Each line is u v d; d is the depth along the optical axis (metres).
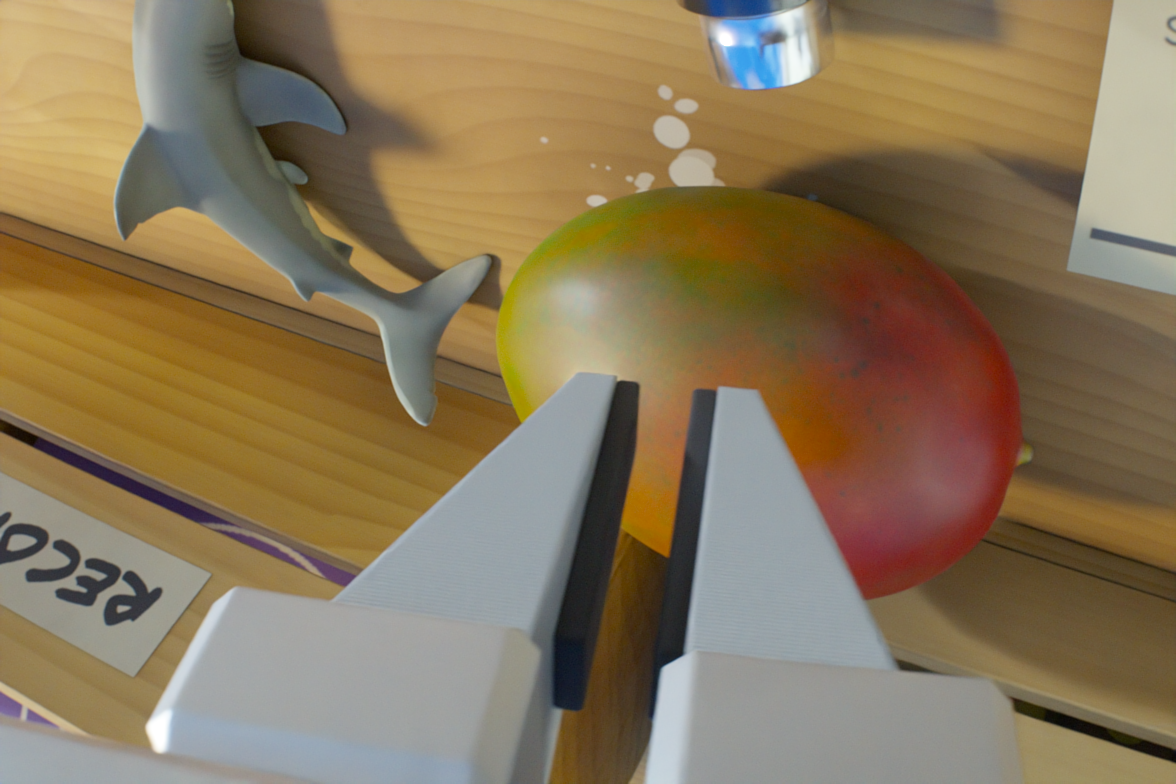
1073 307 0.323
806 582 0.070
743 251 0.282
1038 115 0.289
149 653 0.365
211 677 0.056
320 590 0.383
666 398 0.281
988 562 0.376
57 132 0.470
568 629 0.073
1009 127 0.295
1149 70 0.247
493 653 0.058
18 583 0.383
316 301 0.470
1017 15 0.273
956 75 0.292
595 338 0.291
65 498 0.410
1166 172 0.262
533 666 0.059
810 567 0.072
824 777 0.052
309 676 0.056
